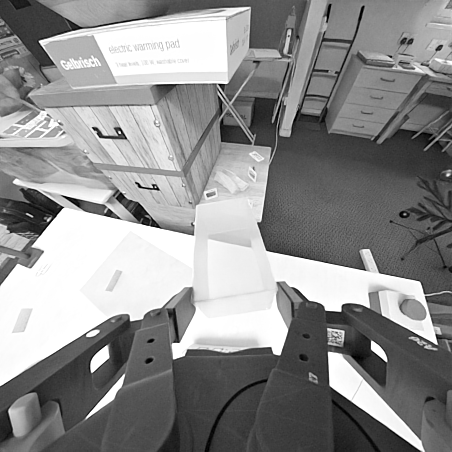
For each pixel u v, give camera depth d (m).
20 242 1.278
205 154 0.558
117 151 0.386
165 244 0.426
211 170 0.666
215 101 0.536
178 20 0.171
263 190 0.610
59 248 0.433
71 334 0.322
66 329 0.327
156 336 0.050
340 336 0.060
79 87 0.262
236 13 0.197
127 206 1.045
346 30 1.422
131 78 0.238
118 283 0.377
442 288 0.991
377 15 1.279
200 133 0.473
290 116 1.732
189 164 0.437
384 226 1.262
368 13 1.285
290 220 1.328
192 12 0.249
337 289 0.350
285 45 1.057
